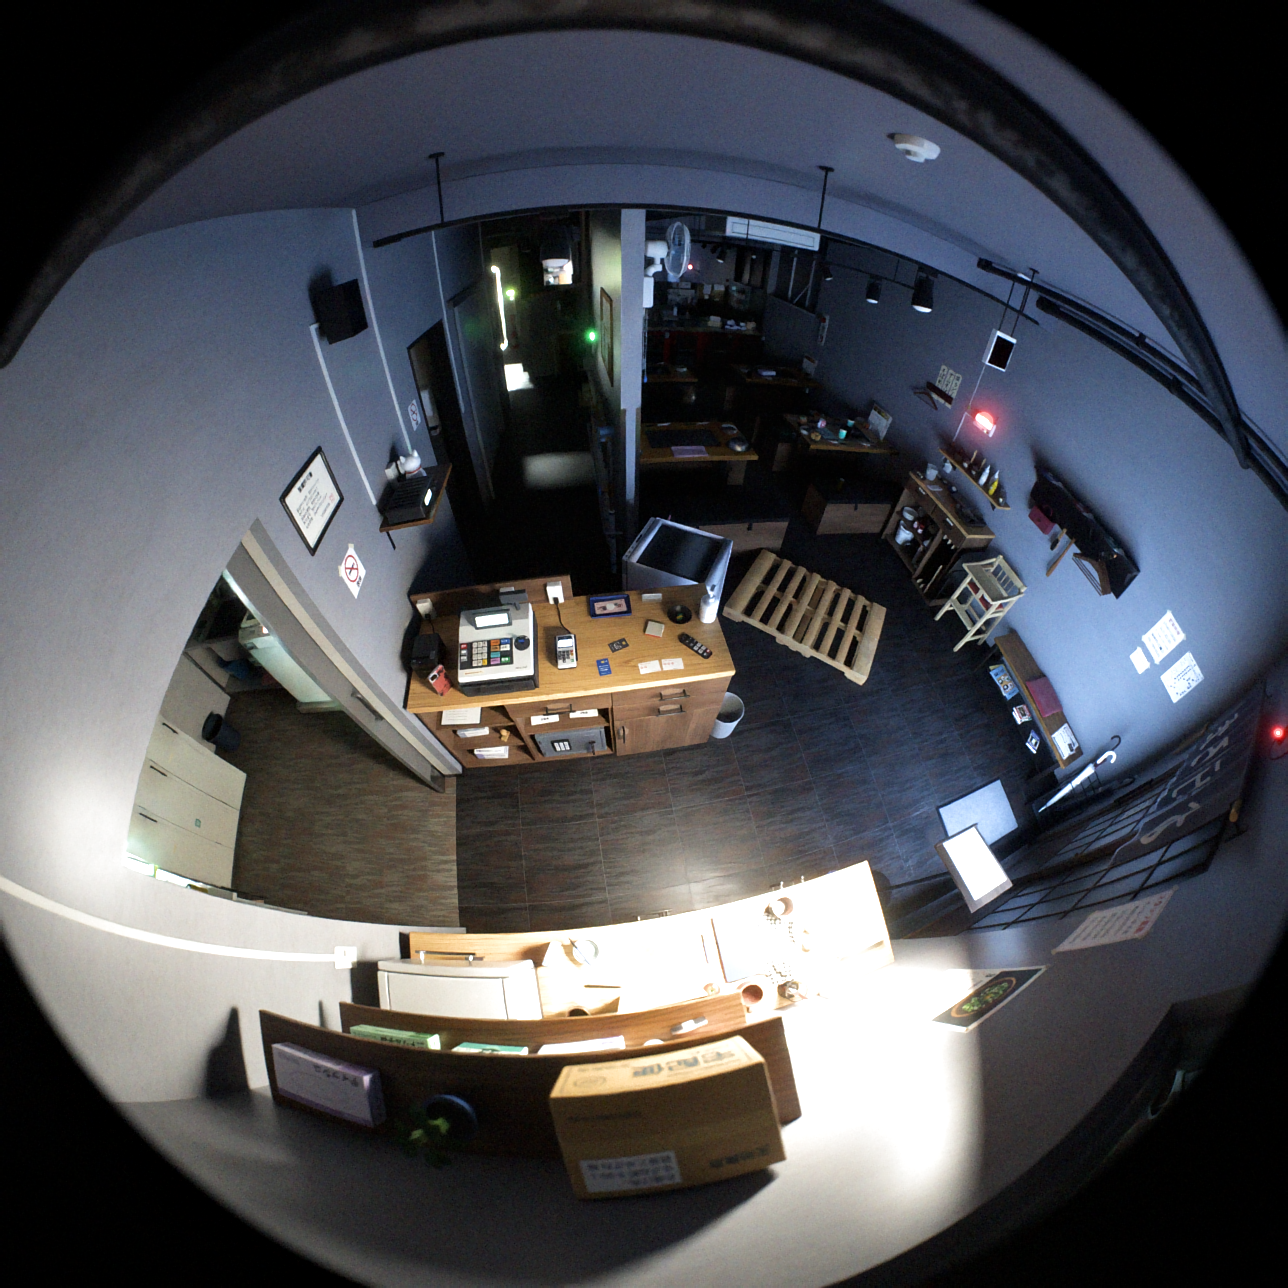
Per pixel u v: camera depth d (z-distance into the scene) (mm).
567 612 2058
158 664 472
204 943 375
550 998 1080
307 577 1081
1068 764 1944
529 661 1717
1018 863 1758
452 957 1135
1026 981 457
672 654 1920
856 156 563
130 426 339
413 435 2017
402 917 1826
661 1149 276
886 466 4137
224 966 400
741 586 3289
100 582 321
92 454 256
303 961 652
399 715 1727
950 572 3047
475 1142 323
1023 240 619
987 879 1164
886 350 3559
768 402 5650
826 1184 176
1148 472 1239
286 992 536
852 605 3355
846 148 526
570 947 1204
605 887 2050
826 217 1278
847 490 3712
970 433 2821
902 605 3380
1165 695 1280
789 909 1258
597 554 3636
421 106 291
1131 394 1176
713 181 1152
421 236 1695
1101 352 1276
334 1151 187
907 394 3480
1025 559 2523
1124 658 1643
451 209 1086
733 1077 351
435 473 1886
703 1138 287
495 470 4198
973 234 890
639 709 2033
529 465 4576
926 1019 557
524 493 4216
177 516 525
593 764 2501
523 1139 343
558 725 2162
